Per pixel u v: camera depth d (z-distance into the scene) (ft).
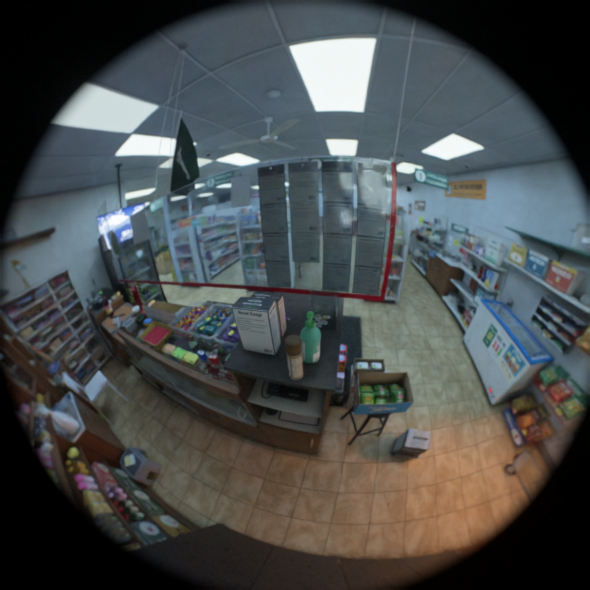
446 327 7.909
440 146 4.590
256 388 2.544
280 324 2.190
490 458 1.677
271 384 2.404
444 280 9.962
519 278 3.658
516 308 3.867
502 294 4.978
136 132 2.244
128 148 2.801
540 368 1.769
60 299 2.845
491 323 4.446
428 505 1.487
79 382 3.110
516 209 3.072
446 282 9.703
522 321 3.392
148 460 2.487
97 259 5.233
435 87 1.248
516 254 3.301
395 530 1.201
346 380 5.083
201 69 1.102
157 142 3.637
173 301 11.561
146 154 4.110
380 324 8.729
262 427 2.884
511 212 3.462
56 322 2.492
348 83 2.171
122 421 3.269
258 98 3.006
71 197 2.440
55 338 2.434
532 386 2.070
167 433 3.656
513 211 3.307
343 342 7.797
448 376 5.262
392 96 2.322
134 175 5.602
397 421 4.287
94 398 2.552
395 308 9.896
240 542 0.979
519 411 2.096
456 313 8.241
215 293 12.318
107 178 3.823
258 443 4.036
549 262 1.677
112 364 5.559
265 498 2.458
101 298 4.560
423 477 2.312
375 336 7.993
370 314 9.529
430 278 12.308
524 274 3.305
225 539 0.929
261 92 2.672
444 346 6.750
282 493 2.637
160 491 1.763
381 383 3.696
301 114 4.498
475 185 5.707
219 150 7.532
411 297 10.923
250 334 1.923
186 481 2.392
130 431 3.091
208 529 1.043
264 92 2.696
